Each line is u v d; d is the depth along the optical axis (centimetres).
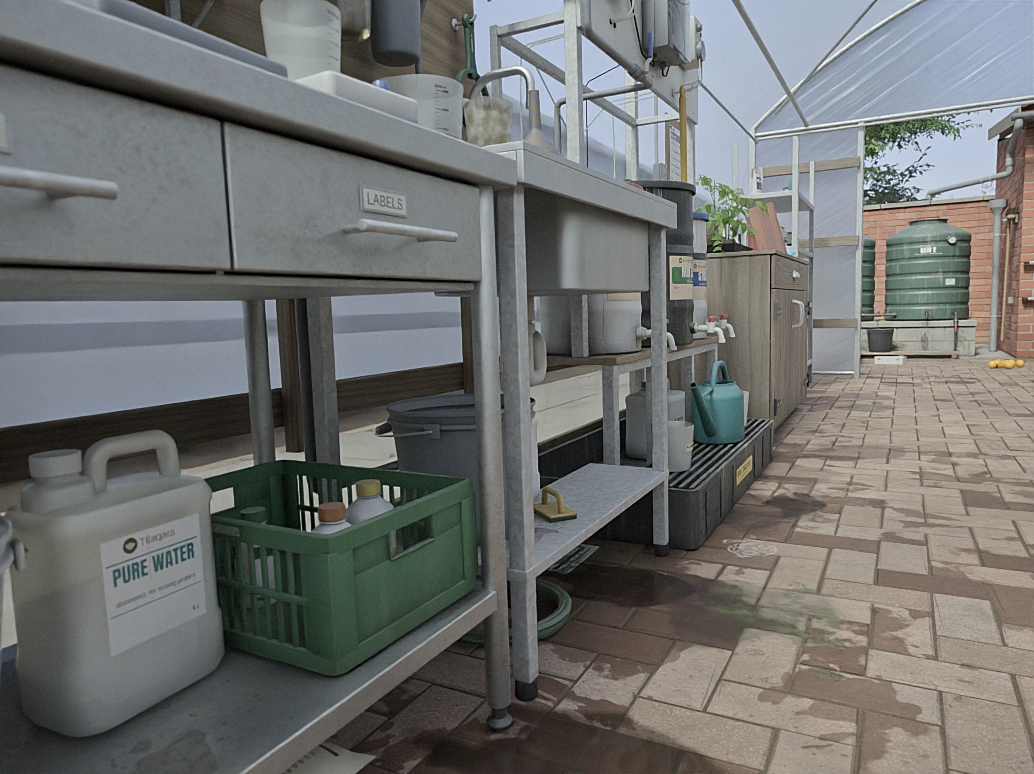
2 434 100.1
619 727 107.9
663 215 164.9
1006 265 736.0
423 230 80.1
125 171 54.0
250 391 125.3
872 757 99.4
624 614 147.9
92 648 70.1
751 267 312.3
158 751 69.0
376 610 86.5
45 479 70.5
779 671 123.2
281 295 98.5
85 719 70.0
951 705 111.4
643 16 225.5
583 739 105.2
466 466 122.2
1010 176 780.7
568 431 282.5
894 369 642.0
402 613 90.9
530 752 102.5
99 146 52.2
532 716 111.5
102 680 70.7
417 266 86.5
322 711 75.0
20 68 49.2
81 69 49.7
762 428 269.9
